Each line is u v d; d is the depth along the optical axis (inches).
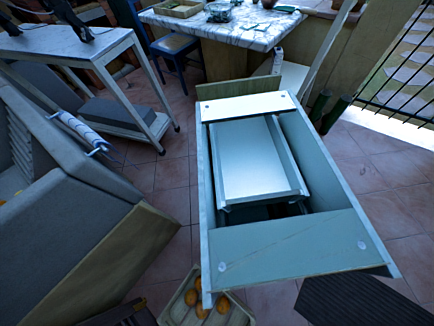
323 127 53.91
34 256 15.10
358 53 43.57
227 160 23.93
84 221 17.67
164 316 30.71
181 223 42.96
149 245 32.81
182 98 72.69
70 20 27.74
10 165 26.22
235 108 19.92
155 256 37.99
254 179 21.96
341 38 43.83
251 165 23.19
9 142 24.73
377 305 31.77
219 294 34.43
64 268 18.53
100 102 54.07
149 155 56.19
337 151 52.00
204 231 12.41
